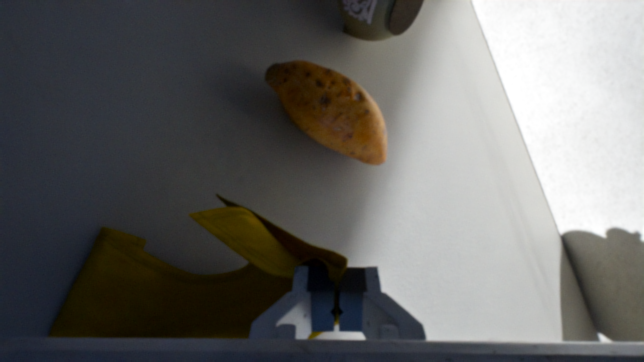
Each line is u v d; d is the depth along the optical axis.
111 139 0.305
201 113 0.341
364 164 0.408
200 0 0.363
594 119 0.474
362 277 0.171
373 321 0.161
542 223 0.517
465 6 0.537
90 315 0.265
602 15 0.447
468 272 0.442
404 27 0.400
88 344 0.130
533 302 0.479
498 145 0.509
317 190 0.377
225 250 0.327
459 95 0.495
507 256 0.475
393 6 0.374
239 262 0.330
